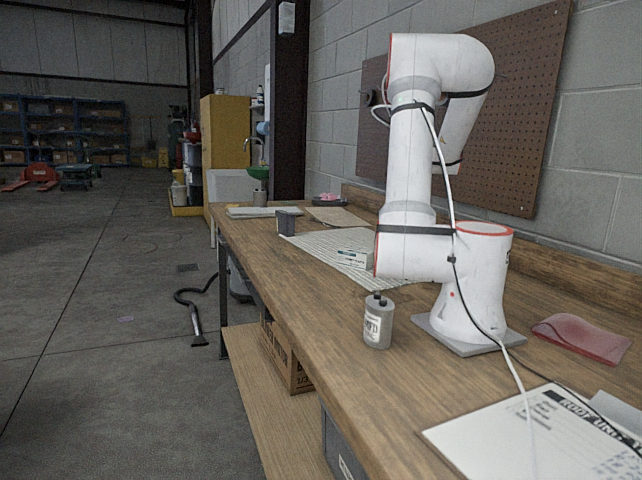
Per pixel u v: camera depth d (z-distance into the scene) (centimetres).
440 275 77.5
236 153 485.0
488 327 77.3
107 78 1201.4
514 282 115.5
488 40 133.3
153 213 609.0
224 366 227.2
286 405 166.7
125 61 1204.8
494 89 131.9
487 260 74.9
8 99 1117.0
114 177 988.6
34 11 1104.1
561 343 80.5
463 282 77.4
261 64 423.8
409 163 81.2
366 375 68.1
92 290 322.0
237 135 480.1
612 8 99.8
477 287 76.4
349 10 230.3
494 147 133.3
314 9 279.2
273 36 286.7
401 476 48.3
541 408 61.0
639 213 96.5
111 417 184.5
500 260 75.4
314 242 146.4
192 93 1147.8
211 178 383.3
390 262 77.4
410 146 81.9
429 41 84.7
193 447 169.2
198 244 459.3
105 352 236.2
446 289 81.0
